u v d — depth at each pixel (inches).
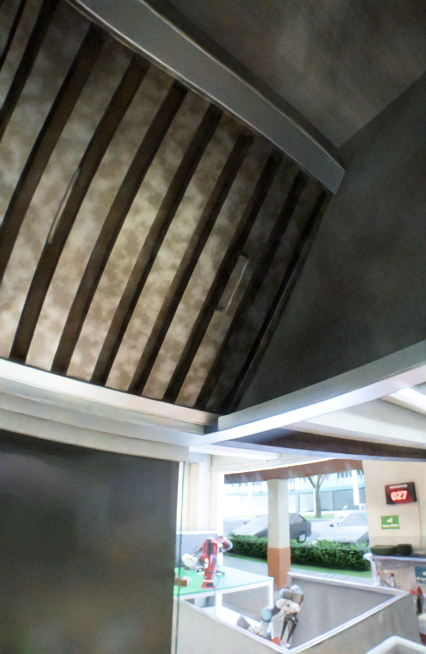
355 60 13.77
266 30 12.92
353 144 17.29
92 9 9.88
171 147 13.14
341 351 14.33
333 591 77.11
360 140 16.85
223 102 13.19
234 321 18.31
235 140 14.23
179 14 12.08
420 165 12.95
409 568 96.82
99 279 13.75
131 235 13.67
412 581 94.40
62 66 10.25
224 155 14.26
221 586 128.16
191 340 17.49
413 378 10.37
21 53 9.53
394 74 14.14
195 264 15.46
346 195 16.77
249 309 17.58
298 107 16.32
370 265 14.23
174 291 16.22
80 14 9.92
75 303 14.27
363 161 16.25
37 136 10.73
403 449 51.77
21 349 13.73
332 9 12.07
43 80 10.14
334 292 15.72
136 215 13.49
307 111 16.49
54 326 13.38
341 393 11.86
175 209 14.30
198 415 17.96
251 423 15.65
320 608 77.86
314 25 12.62
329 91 15.31
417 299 11.74
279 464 169.74
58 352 14.57
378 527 112.52
